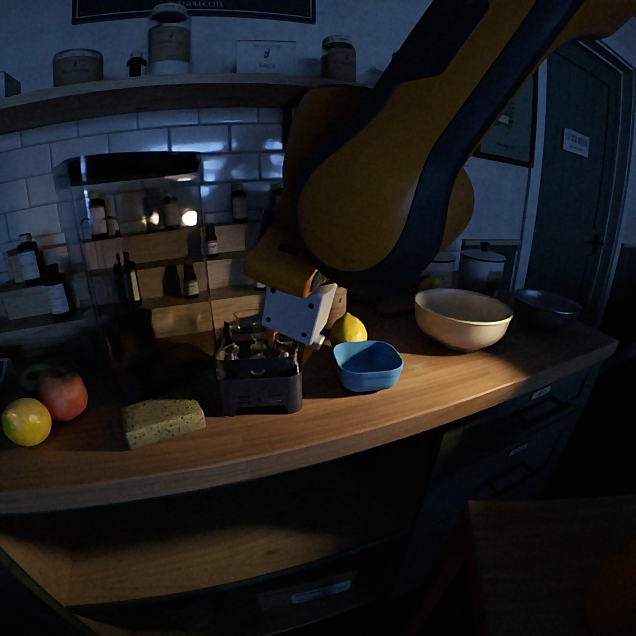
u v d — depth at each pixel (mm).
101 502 327
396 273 183
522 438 654
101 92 475
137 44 591
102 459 351
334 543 637
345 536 653
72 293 633
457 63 123
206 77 524
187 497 736
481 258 859
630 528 310
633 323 2056
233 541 635
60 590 446
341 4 694
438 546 754
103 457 354
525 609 254
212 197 809
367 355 558
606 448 1413
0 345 541
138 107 624
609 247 1584
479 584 297
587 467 1320
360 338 559
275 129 790
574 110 1218
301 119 249
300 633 799
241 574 564
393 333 686
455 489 637
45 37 498
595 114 1273
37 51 505
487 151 1023
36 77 532
